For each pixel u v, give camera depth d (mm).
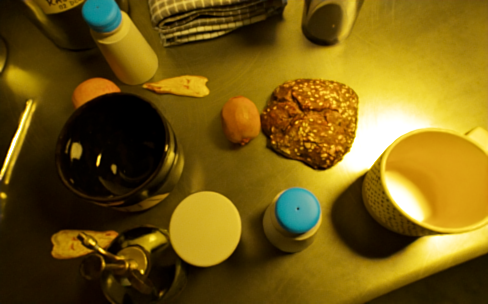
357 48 456
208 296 375
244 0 428
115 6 378
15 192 435
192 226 291
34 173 441
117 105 391
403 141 335
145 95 464
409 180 389
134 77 454
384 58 447
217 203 295
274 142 408
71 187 342
